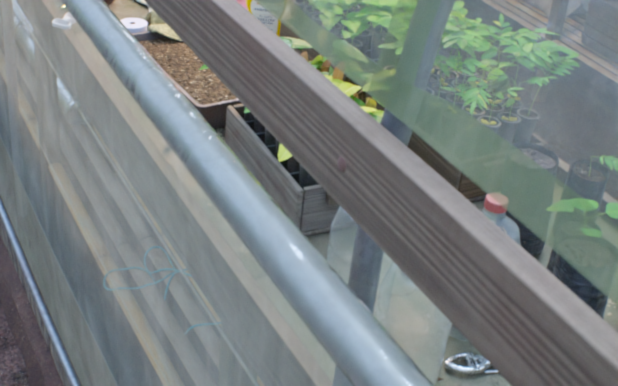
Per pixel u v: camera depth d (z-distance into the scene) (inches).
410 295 55.89
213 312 82.84
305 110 30.65
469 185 64.13
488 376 50.08
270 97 32.88
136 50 41.60
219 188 33.07
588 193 59.20
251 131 63.43
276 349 50.10
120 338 95.18
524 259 22.83
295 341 49.07
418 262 26.16
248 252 57.91
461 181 63.53
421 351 51.40
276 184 60.45
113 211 114.88
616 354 19.98
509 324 22.87
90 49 81.61
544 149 58.02
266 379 52.33
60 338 82.97
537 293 21.77
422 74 28.09
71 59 79.96
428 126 66.30
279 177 59.81
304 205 58.33
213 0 36.07
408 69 28.03
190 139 35.45
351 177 28.72
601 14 142.45
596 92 160.63
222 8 35.42
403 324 53.57
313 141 30.55
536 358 22.13
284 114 32.12
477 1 194.84
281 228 30.62
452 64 62.40
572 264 47.69
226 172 33.33
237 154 66.00
